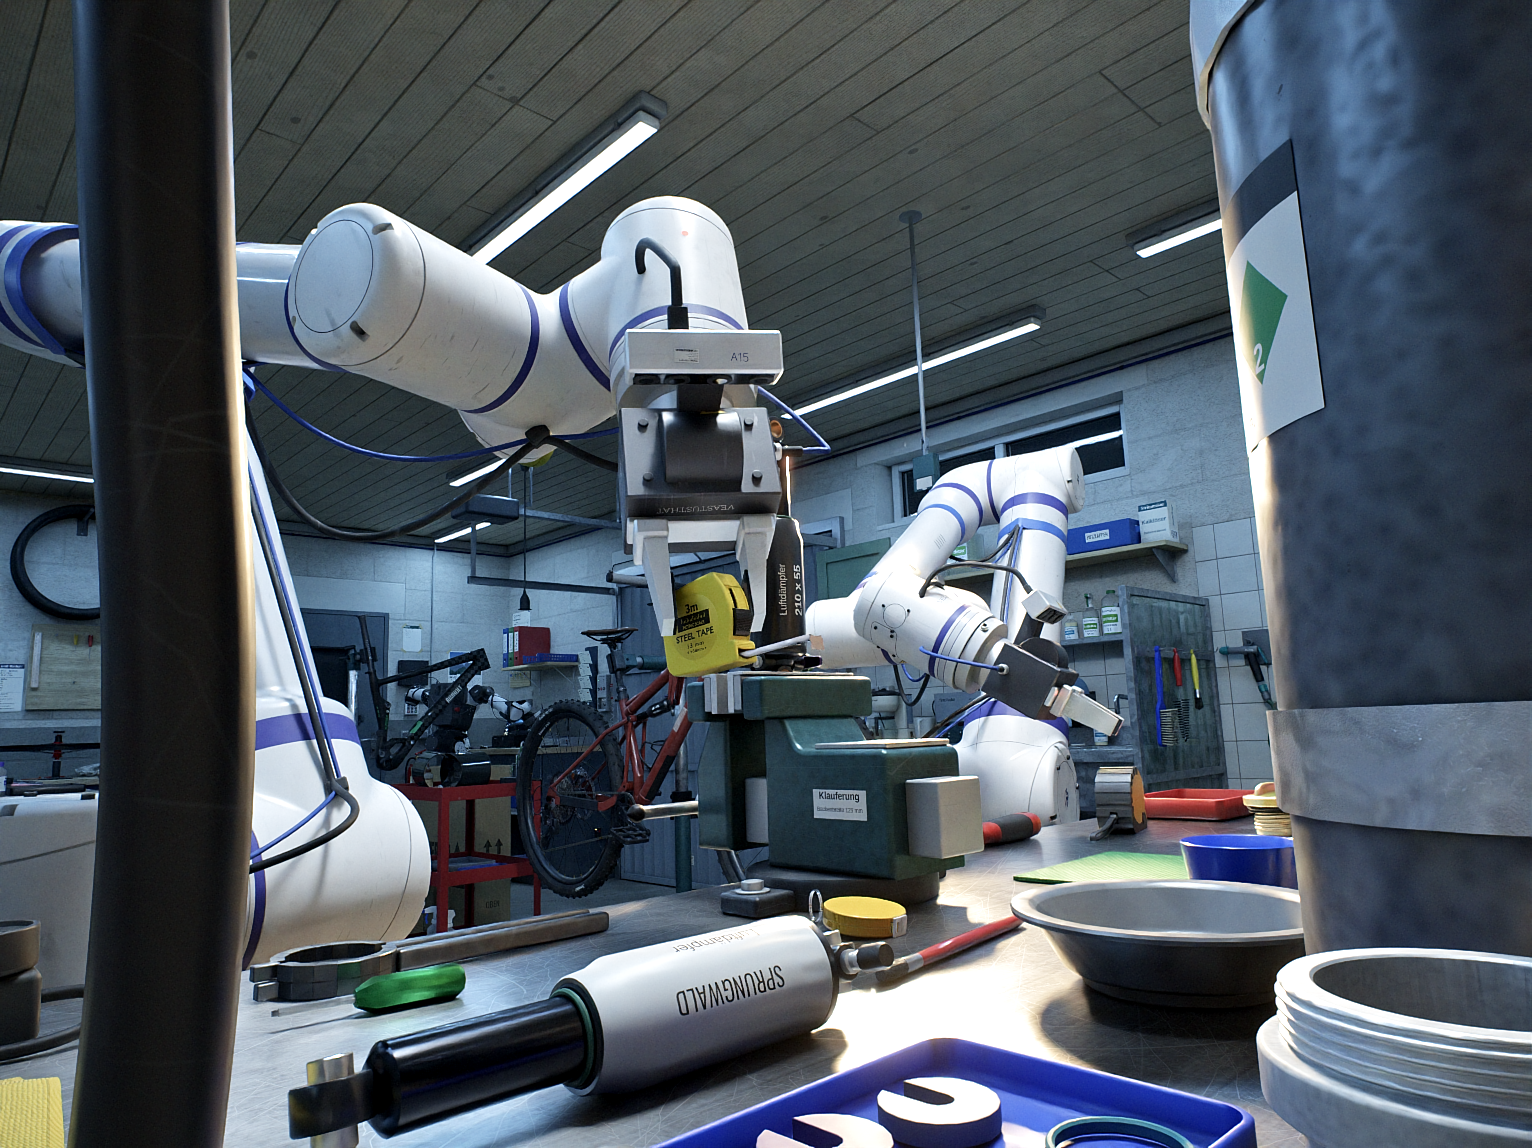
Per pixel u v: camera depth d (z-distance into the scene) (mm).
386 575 7747
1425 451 224
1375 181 237
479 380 646
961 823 648
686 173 2938
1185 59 2507
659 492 572
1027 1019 404
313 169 2848
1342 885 243
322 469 5949
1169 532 4065
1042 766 1353
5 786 3060
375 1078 284
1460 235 222
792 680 734
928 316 4034
